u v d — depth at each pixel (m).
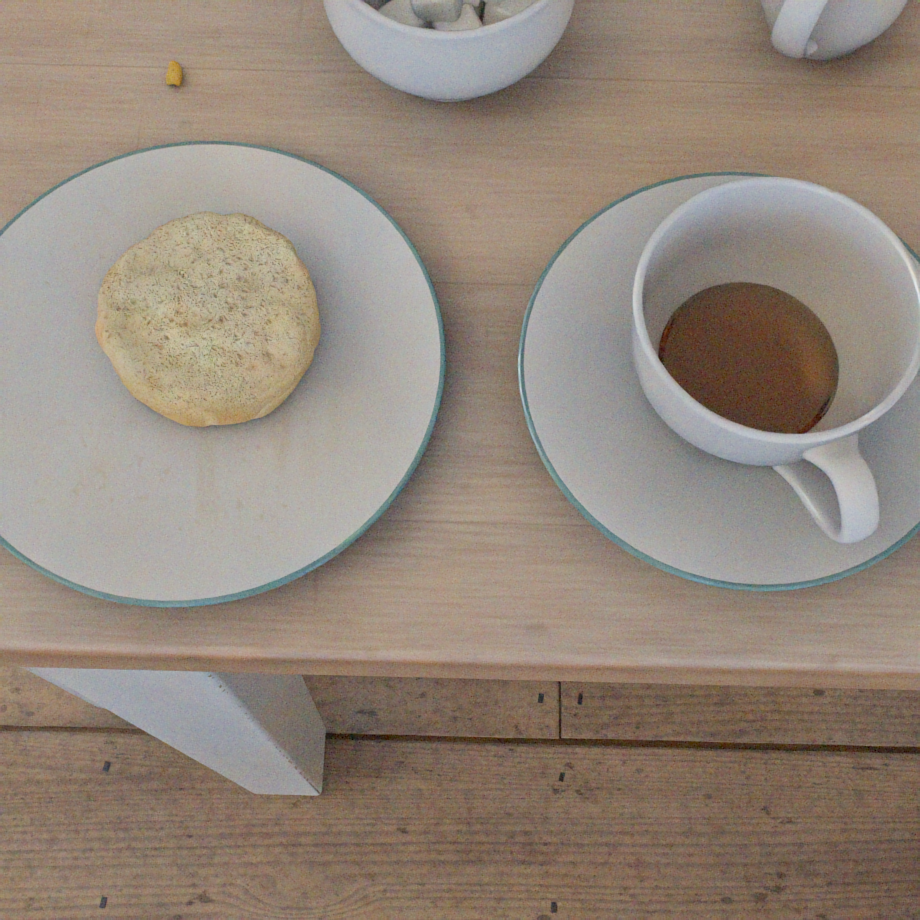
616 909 1.063
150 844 1.077
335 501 0.390
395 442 0.395
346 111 0.455
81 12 0.469
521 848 1.079
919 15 0.473
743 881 1.072
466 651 0.385
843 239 0.381
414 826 1.085
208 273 0.394
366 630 0.387
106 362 0.410
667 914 1.062
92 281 0.421
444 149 0.449
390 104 0.456
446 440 0.410
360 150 0.449
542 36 0.417
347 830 1.083
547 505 0.402
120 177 0.427
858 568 0.376
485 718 1.119
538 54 0.422
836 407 0.389
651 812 1.091
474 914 1.061
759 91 0.460
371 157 0.448
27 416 0.402
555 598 0.391
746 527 0.386
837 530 0.355
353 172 0.445
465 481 0.405
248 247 0.398
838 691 1.130
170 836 1.080
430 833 1.083
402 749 1.108
